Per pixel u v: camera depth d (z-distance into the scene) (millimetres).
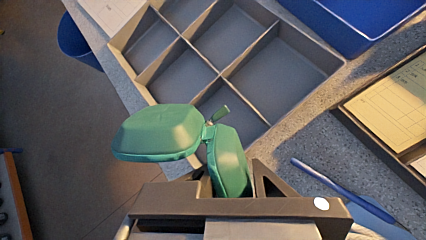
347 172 233
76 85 1741
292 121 265
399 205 214
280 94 274
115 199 1356
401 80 233
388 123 227
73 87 1748
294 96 268
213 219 64
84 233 1377
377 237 205
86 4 465
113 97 1568
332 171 238
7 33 2273
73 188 1498
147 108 132
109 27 423
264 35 263
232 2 326
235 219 63
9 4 2392
